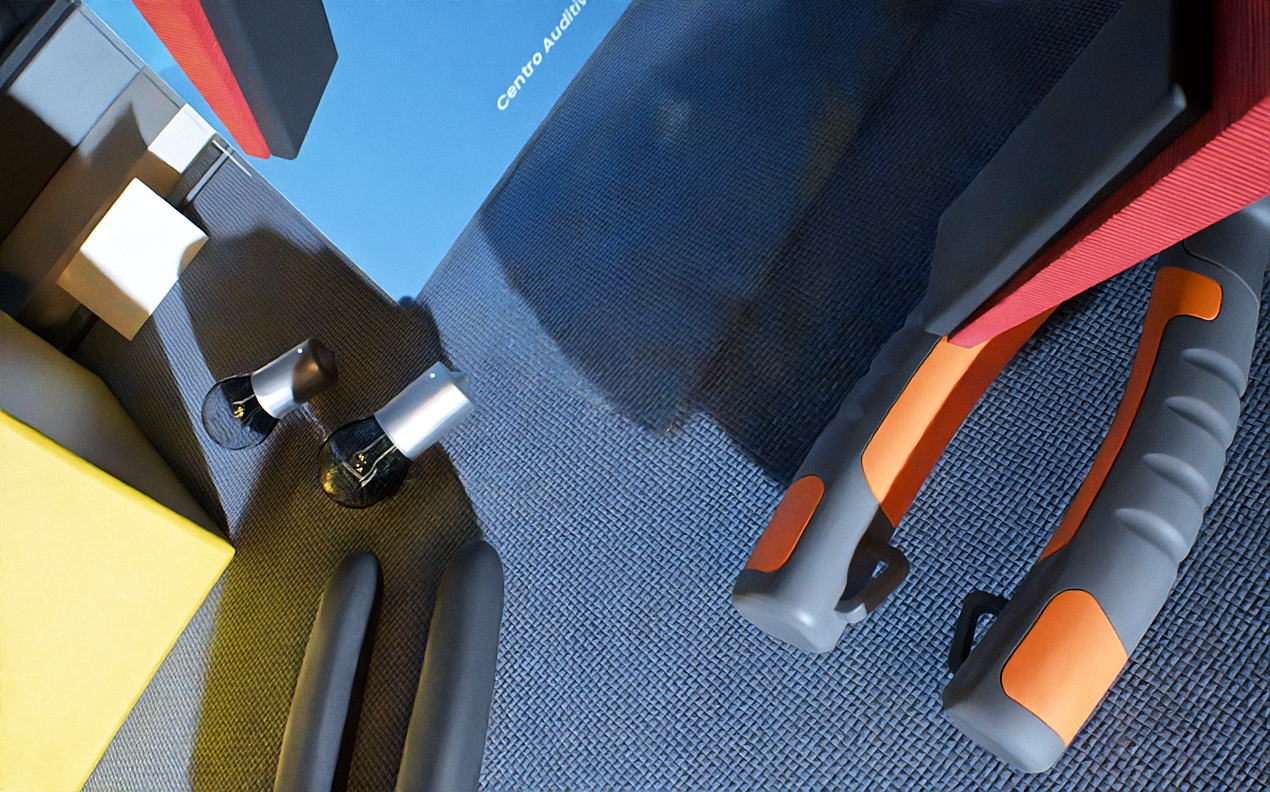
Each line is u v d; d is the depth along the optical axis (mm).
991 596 166
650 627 219
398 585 259
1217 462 159
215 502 315
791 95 279
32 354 326
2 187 477
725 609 213
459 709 216
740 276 255
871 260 239
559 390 266
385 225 287
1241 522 171
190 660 285
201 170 442
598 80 325
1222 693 159
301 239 365
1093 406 196
